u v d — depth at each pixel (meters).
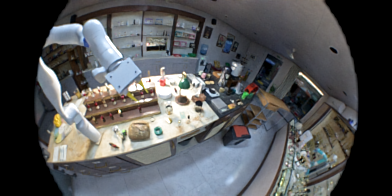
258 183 0.753
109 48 0.139
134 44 1.556
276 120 2.592
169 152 0.887
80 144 0.221
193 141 1.359
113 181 0.545
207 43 2.863
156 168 0.969
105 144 0.348
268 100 1.351
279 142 1.333
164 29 1.825
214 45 3.068
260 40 2.657
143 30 1.546
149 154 0.642
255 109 1.895
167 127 0.616
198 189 0.861
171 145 0.715
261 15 0.870
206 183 0.949
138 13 1.133
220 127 1.303
